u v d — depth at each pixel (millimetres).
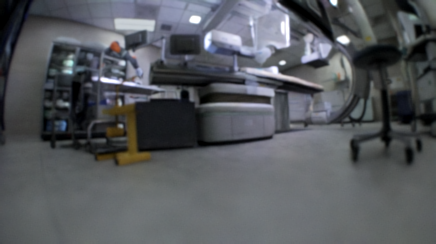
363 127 2405
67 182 416
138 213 318
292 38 4418
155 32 4029
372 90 3977
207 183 544
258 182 524
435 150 232
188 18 3570
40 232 110
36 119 1889
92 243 172
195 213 338
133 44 1353
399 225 106
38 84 1897
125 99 3284
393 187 242
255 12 3259
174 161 907
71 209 256
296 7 1318
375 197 248
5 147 587
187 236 249
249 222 291
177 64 1313
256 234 247
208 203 390
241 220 302
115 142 2008
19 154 569
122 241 206
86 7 2202
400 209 144
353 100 2165
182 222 298
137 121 1244
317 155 816
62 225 179
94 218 255
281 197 390
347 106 2283
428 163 203
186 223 294
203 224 292
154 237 237
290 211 311
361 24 1724
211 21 3364
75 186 401
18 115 1428
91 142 1032
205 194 450
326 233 203
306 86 2337
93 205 311
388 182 282
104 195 386
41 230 118
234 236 248
